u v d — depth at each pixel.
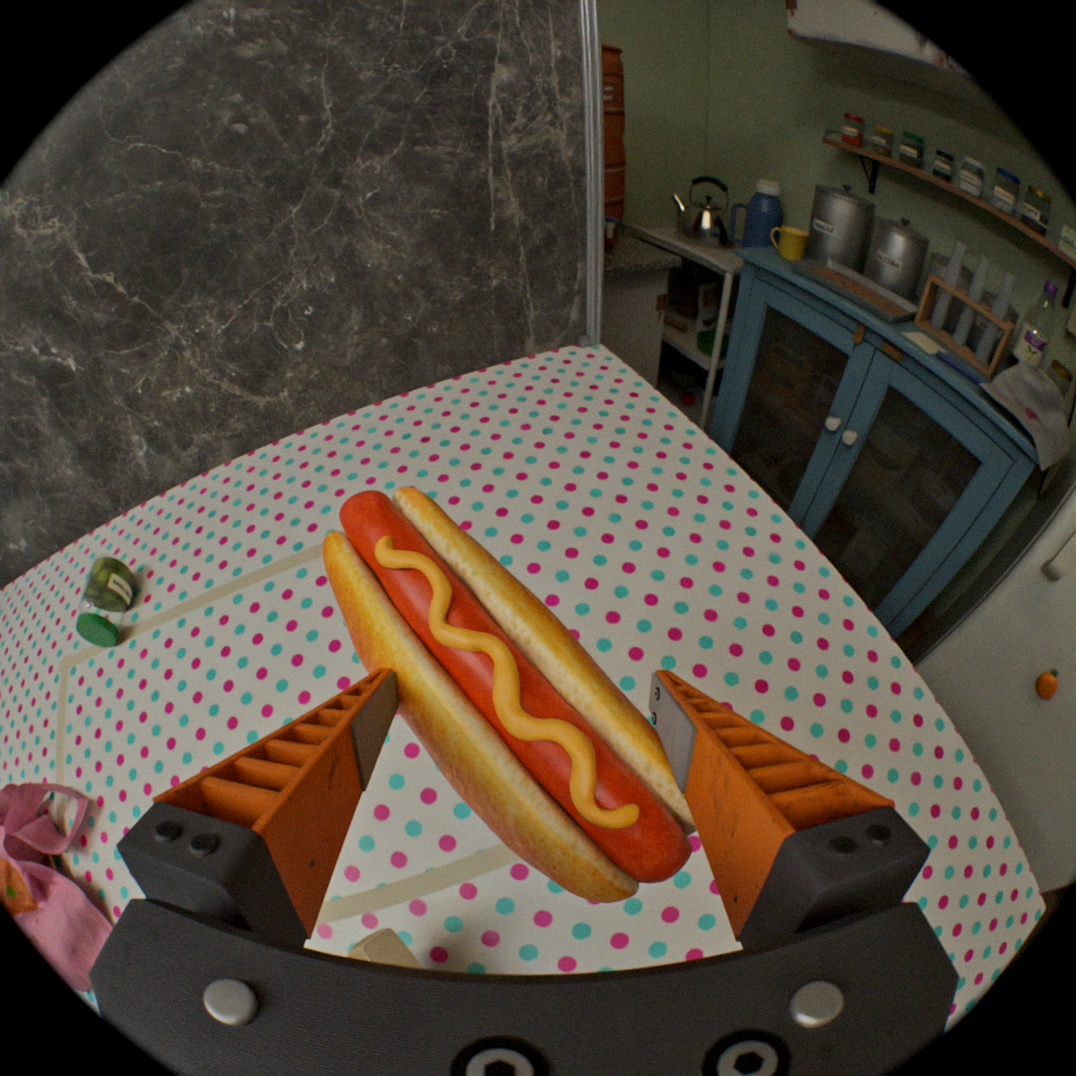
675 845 0.097
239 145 0.351
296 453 0.649
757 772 0.072
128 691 0.411
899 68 0.410
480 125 0.458
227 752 0.376
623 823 0.097
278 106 0.336
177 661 0.439
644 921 0.282
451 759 0.119
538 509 0.549
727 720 0.097
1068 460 0.495
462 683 0.128
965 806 0.282
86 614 0.403
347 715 0.095
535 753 0.113
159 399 0.526
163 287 0.427
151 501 0.616
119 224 0.333
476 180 0.518
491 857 0.324
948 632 0.597
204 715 0.399
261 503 0.587
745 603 0.455
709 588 0.469
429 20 0.316
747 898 0.059
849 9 0.325
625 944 0.272
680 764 0.099
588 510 0.544
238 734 0.389
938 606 1.153
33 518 0.499
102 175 0.272
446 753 0.120
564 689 0.126
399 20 0.304
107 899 0.251
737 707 0.389
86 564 0.541
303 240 0.484
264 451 0.660
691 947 0.263
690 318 1.543
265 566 0.518
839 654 0.408
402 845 0.330
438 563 0.142
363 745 0.097
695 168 1.272
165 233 0.380
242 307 0.507
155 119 0.262
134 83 0.205
